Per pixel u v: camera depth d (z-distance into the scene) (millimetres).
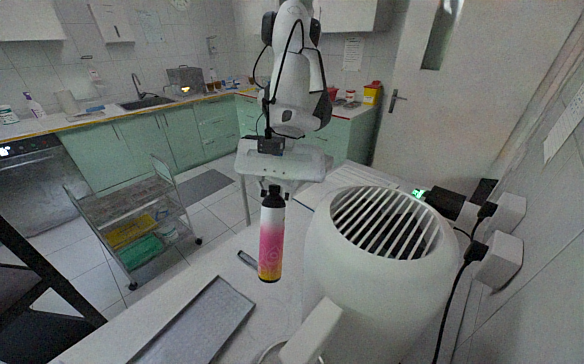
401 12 1815
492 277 420
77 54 2172
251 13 2483
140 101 2581
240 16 3047
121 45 2381
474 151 1711
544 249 342
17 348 1122
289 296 607
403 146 2051
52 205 2013
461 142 1741
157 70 2706
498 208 525
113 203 1364
